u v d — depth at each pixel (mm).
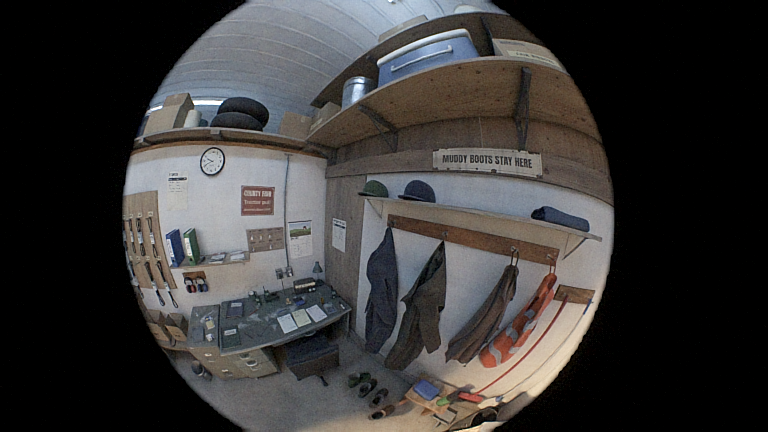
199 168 578
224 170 784
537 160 288
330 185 1552
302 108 1952
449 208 505
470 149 537
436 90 409
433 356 685
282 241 1338
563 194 207
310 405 414
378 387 746
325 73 1150
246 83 879
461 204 640
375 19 378
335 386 718
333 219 1520
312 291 1462
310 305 1222
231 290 896
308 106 1897
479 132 505
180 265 388
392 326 948
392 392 673
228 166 806
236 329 586
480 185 557
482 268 551
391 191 970
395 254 968
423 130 741
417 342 788
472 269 592
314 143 1225
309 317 1054
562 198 215
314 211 1597
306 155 1385
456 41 194
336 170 1402
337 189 1447
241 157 883
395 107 613
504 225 474
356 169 1171
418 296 663
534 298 268
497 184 490
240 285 984
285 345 843
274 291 1297
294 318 989
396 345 830
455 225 669
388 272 866
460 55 221
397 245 953
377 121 753
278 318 925
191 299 479
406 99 526
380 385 772
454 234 658
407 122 758
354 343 1378
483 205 553
